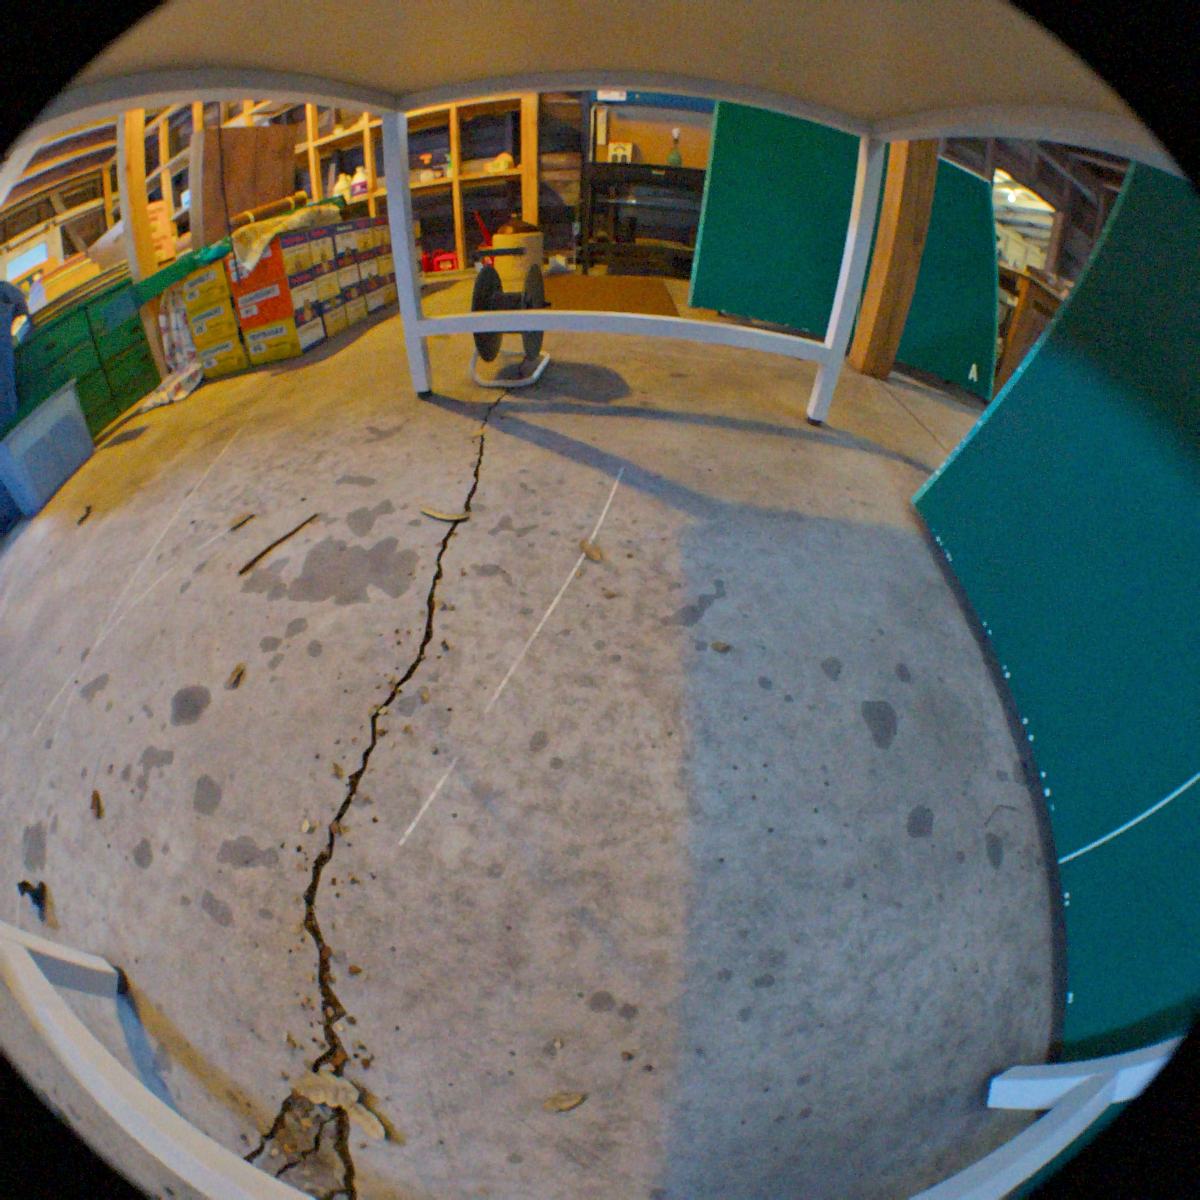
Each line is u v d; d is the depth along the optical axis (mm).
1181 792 146
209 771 419
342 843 391
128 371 1519
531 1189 153
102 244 1070
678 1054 264
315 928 327
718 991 306
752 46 266
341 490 808
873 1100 188
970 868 349
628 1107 227
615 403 1058
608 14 226
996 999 224
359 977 298
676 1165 174
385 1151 164
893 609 622
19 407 793
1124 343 260
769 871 384
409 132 2218
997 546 565
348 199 2443
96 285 990
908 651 567
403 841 400
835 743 478
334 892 354
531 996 306
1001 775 422
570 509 758
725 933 345
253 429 1063
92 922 227
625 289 2225
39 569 678
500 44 313
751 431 989
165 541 723
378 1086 220
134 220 819
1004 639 520
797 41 212
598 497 783
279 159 1507
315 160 1993
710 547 702
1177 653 205
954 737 469
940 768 442
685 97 1727
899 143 732
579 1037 279
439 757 466
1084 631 373
